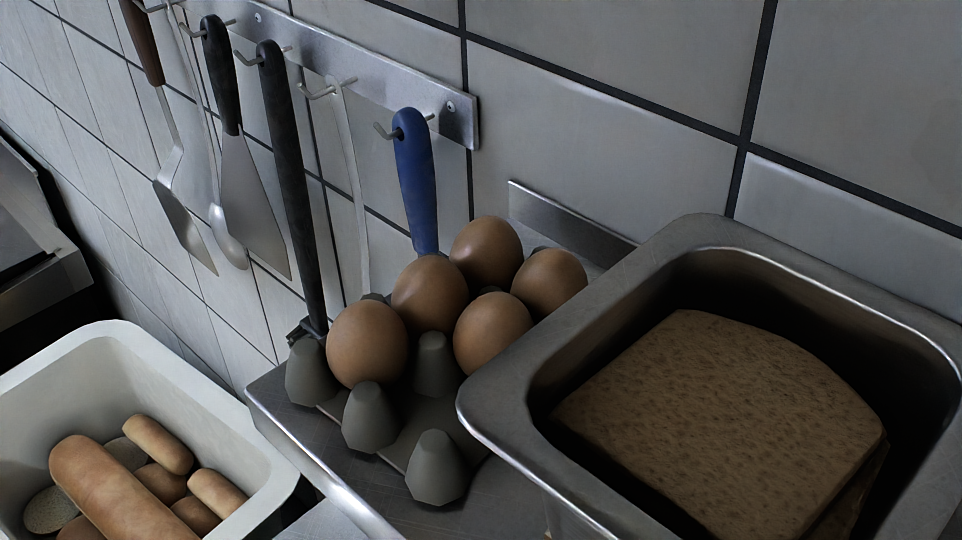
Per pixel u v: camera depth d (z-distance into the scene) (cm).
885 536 25.5
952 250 35.2
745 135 40.4
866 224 37.6
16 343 156.7
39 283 152.9
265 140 80.1
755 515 28.8
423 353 42.3
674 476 30.3
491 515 38.2
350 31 60.4
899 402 34.4
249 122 80.8
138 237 133.9
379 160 66.4
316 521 110.4
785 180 39.7
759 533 28.3
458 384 43.7
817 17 34.6
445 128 56.4
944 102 32.4
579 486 27.5
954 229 34.8
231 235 87.8
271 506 110.4
